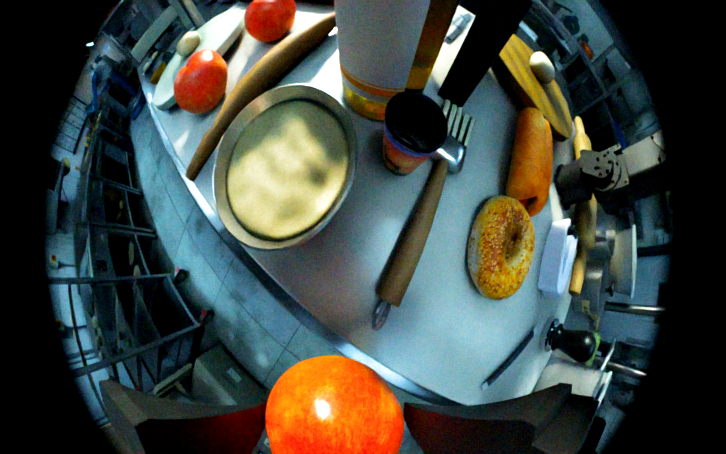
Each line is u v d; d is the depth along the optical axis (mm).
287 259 160
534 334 146
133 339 294
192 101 132
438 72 185
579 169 118
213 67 127
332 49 187
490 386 145
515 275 127
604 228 136
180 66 154
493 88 186
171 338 533
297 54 166
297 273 159
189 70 107
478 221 153
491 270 131
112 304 312
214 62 126
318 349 972
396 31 77
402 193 167
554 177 175
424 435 51
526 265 128
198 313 969
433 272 160
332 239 162
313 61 184
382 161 170
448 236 163
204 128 175
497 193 169
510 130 179
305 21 197
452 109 162
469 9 763
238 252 189
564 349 101
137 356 285
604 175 67
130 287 661
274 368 949
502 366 144
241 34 198
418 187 168
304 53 176
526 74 153
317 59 184
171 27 265
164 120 180
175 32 284
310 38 162
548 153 124
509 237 133
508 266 132
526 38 510
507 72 157
